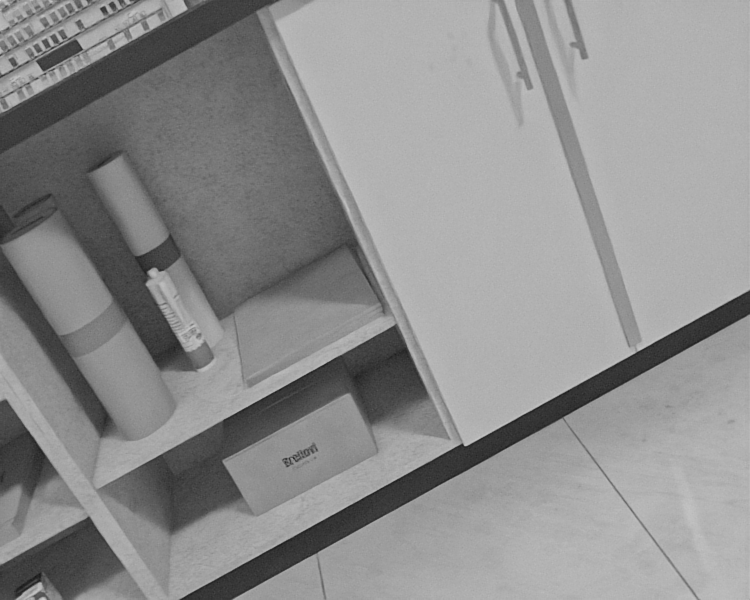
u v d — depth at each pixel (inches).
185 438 62.84
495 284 61.83
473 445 69.10
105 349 61.74
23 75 310.21
